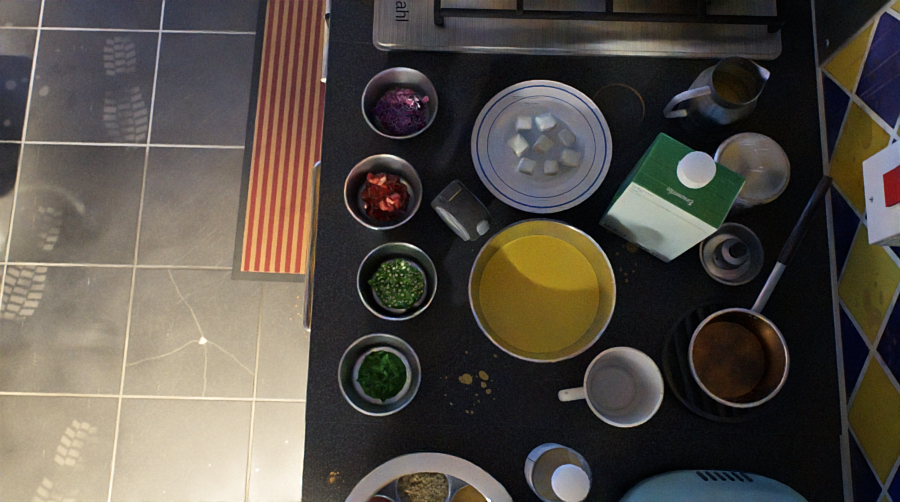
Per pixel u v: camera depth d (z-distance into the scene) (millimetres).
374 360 880
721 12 978
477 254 850
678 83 965
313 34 1953
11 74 1933
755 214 932
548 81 951
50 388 1780
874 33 843
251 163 1888
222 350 1800
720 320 885
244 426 1766
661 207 769
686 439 879
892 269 795
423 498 825
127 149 1895
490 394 888
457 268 917
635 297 911
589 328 862
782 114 958
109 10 1968
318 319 904
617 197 834
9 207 1865
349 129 950
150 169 1886
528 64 969
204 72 1937
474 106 957
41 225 1856
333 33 975
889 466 791
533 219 857
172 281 1832
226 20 1965
